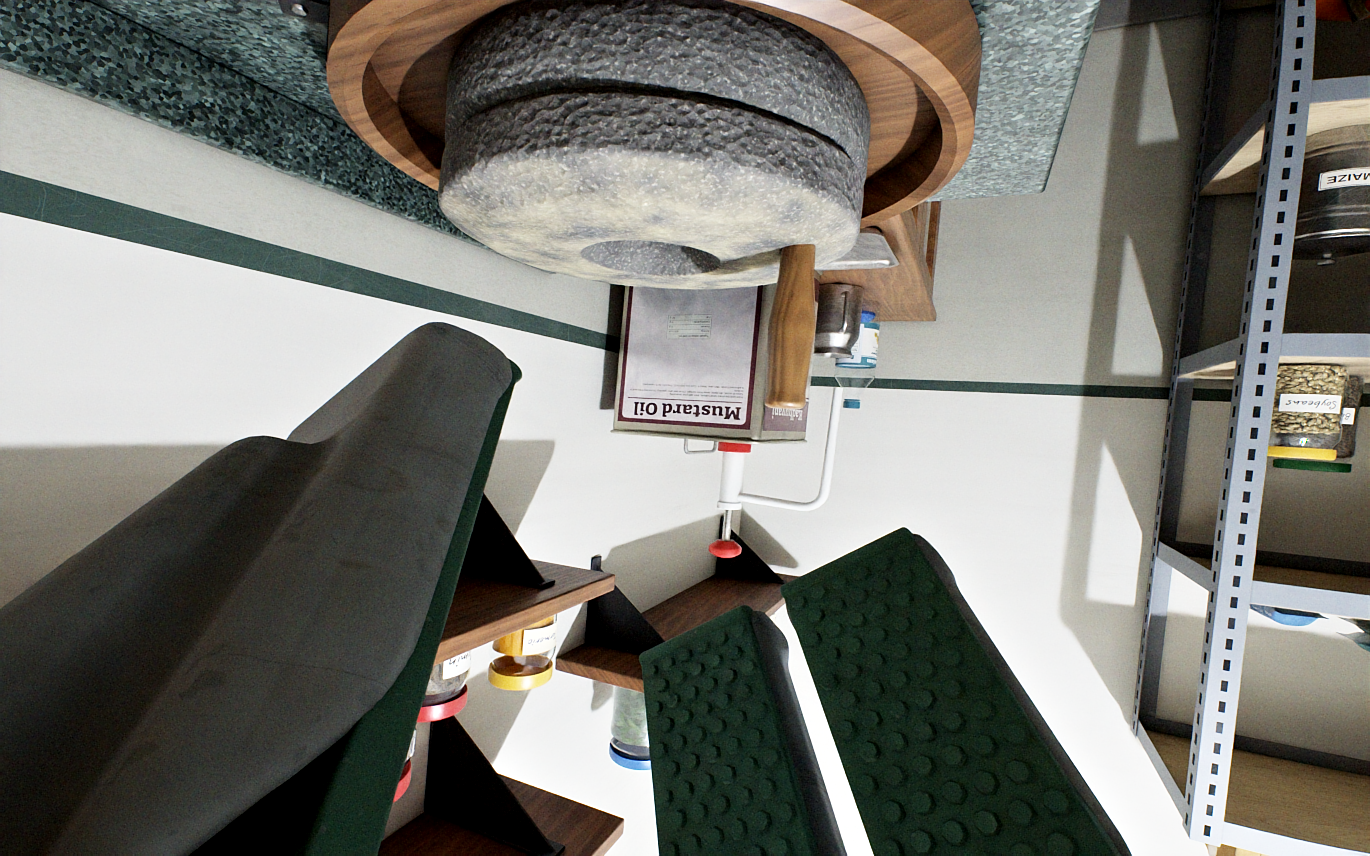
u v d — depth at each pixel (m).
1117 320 1.317
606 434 1.015
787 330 0.414
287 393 0.538
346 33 0.320
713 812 0.093
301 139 0.514
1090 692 1.336
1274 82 0.923
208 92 0.451
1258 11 1.224
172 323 0.457
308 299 0.547
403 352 0.063
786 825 0.085
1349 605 0.878
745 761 0.094
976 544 1.427
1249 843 0.921
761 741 0.096
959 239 1.442
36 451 0.398
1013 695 0.079
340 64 0.346
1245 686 1.232
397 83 0.434
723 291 0.867
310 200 0.540
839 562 0.108
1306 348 0.897
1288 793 1.073
